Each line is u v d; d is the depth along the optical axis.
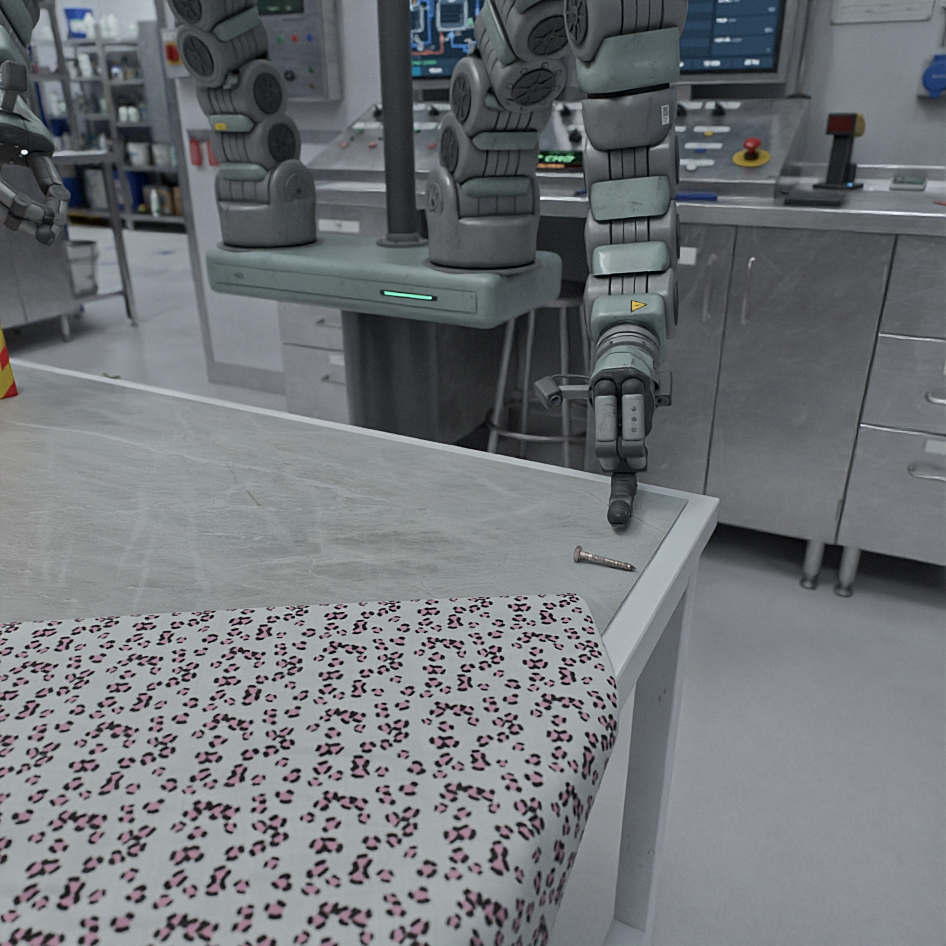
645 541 0.657
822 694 1.626
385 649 0.520
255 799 0.406
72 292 4.086
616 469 0.715
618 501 0.673
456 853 0.373
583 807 0.434
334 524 0.684
